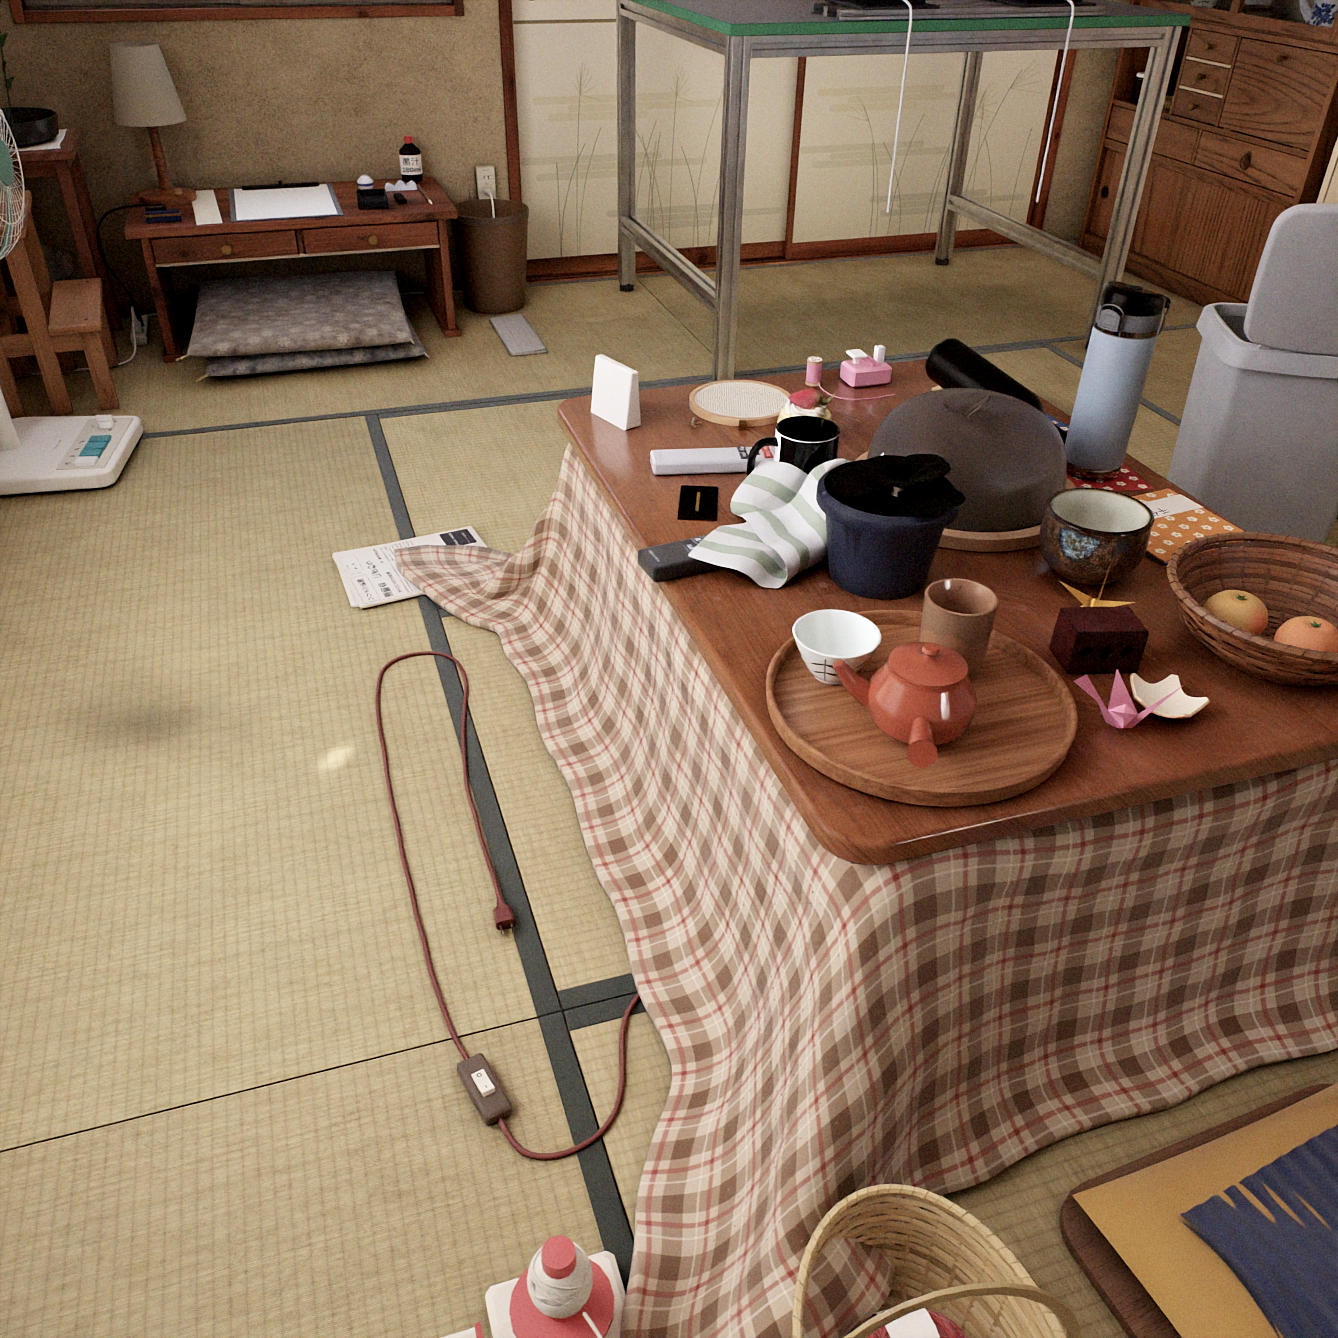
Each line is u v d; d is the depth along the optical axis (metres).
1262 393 1.962
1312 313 1.840
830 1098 1.041
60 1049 1.265
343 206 2.985
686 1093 1.216
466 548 2.136
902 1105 1.092
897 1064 1.070
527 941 1.402
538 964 1.373
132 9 2.880
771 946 1.195
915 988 1.068
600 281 3.591
